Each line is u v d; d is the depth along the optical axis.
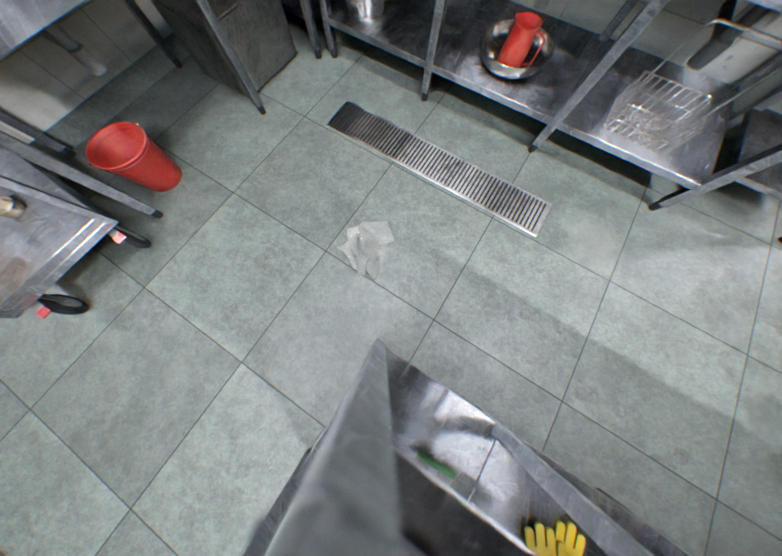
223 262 0.947
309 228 0.987
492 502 0.587
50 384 0.826
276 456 0.766
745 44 0.877
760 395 0.813
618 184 1.043
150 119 1.147
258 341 0.864
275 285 0.921
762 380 0.826
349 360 0.846
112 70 1.070
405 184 1.045
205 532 0.713
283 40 1.142
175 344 0.862
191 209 1.012
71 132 1.065
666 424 0.789
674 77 0.976
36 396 0.815
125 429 0.788
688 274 0.930
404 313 0.891
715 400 0.809
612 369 0.836
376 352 0.451
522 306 0.897
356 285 0.921
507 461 0.611
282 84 1.208
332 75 1.224
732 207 1.011
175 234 0.981
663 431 0.784
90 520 0.722
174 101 1.178
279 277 0.930
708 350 0.853
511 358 0.847
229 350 0.856
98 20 0.968
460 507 0.196
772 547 0.702
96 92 1.065
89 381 0.828
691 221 0.993
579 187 1.039
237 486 0.745
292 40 1.180
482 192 1.033
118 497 0.737
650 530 0.572
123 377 0.832
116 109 1.146
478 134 1.119
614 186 1.040
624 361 0.843
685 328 0.874
